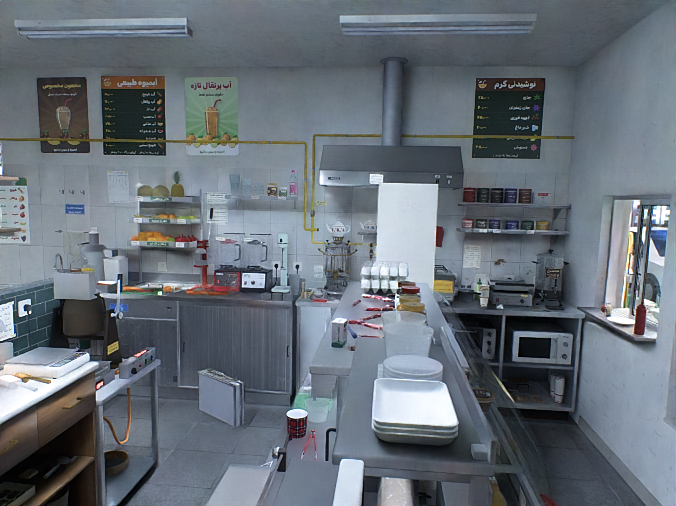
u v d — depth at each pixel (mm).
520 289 3892
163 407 3937
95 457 2404
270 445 3367
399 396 851
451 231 4314
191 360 4048
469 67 4145
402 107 4238
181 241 4284
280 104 4339
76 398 2207
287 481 1207
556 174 4170
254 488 1222
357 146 4020
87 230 4654
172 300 3968
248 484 1238
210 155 4456
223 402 3651
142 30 3238
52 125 4571
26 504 2016
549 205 4006
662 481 2654
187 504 2698
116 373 2730
